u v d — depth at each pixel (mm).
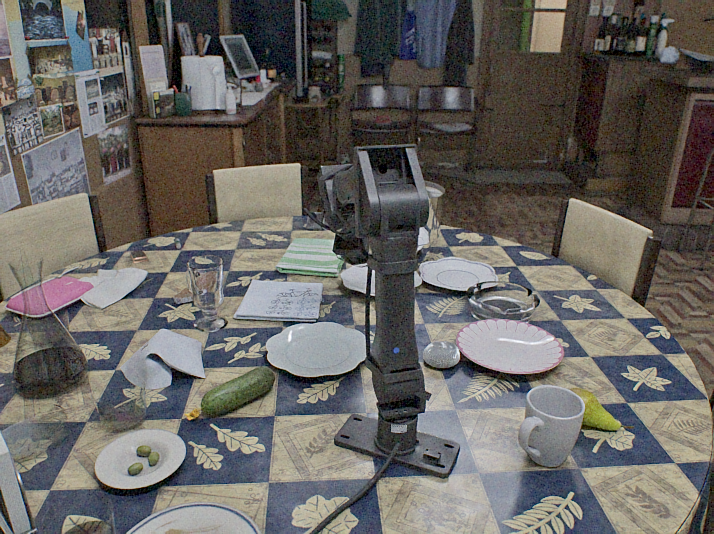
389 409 890
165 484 844
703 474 875
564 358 1174
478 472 876
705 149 3757
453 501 822
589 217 1580
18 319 1289
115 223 2588
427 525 783
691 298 3170
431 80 5478
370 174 810
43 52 1976
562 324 1305
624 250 1465
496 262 1630
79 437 933
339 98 5173
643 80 4775
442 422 984
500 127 5634
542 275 1552
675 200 3904
